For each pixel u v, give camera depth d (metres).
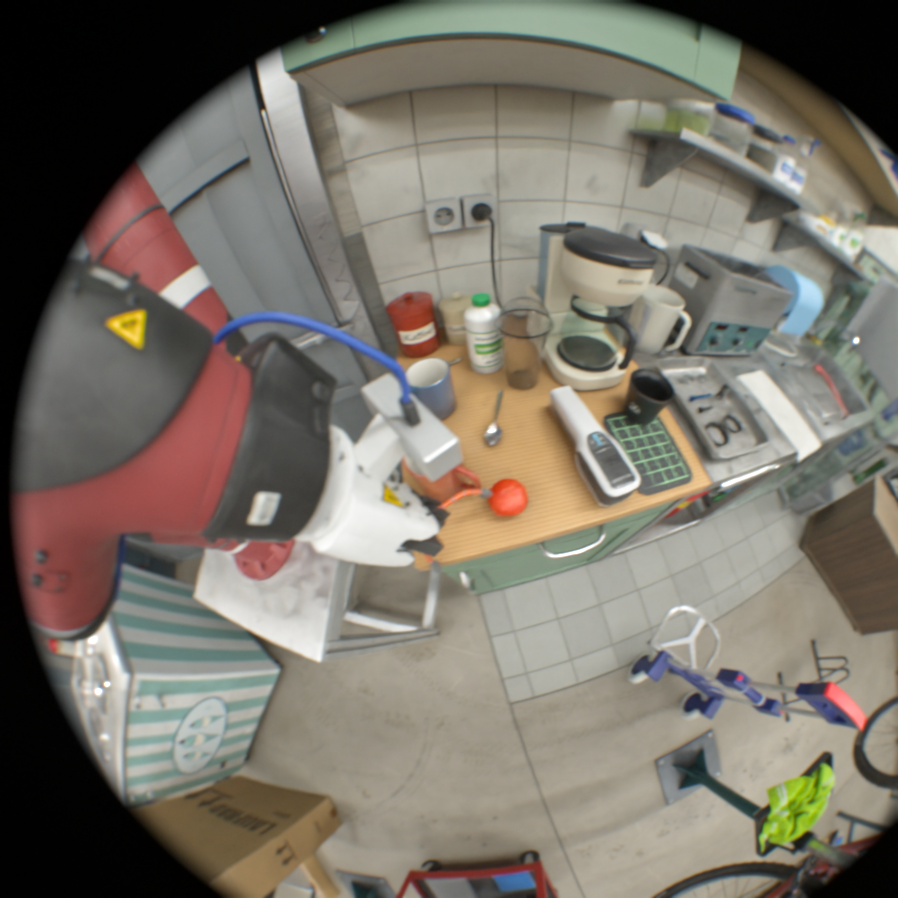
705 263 0.434
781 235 0.442
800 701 0.859
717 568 1.262
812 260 0.512
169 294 0.097
